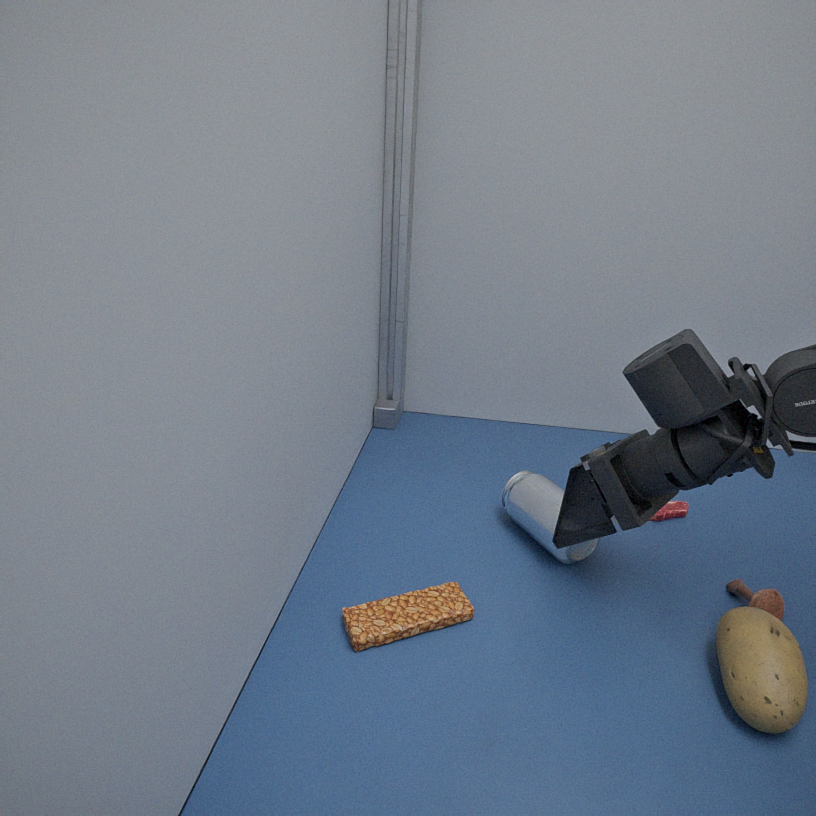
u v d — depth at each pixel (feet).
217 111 1.061
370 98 2.248
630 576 1.989
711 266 2.724
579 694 1.524
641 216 2.683
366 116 2.212
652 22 2.391
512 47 2.494
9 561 0.677
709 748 1.397
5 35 0.601
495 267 2.865
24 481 0.688
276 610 1.711
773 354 2.841
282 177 1.413
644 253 2.743
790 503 2.507
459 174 2.722
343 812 1.216
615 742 1.400
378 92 2.377
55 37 0.668
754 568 2.066
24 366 0.671
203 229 1.053
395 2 2.379
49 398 0.715
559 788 1.287
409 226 2.748
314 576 1.906
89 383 0.786
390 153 2.607
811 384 1.407
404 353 3.057
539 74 2.519
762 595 1.776
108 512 0.856
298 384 1.704
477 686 1.532
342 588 1.859
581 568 2.017
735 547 2.181
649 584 1.955
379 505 2.326
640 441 1.747
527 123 2.599
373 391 2.954
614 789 1.292
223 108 1.083
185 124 0.959
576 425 3.131
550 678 1.568
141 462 0.929
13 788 0.720
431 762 1.329
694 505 2.450
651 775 1.327
